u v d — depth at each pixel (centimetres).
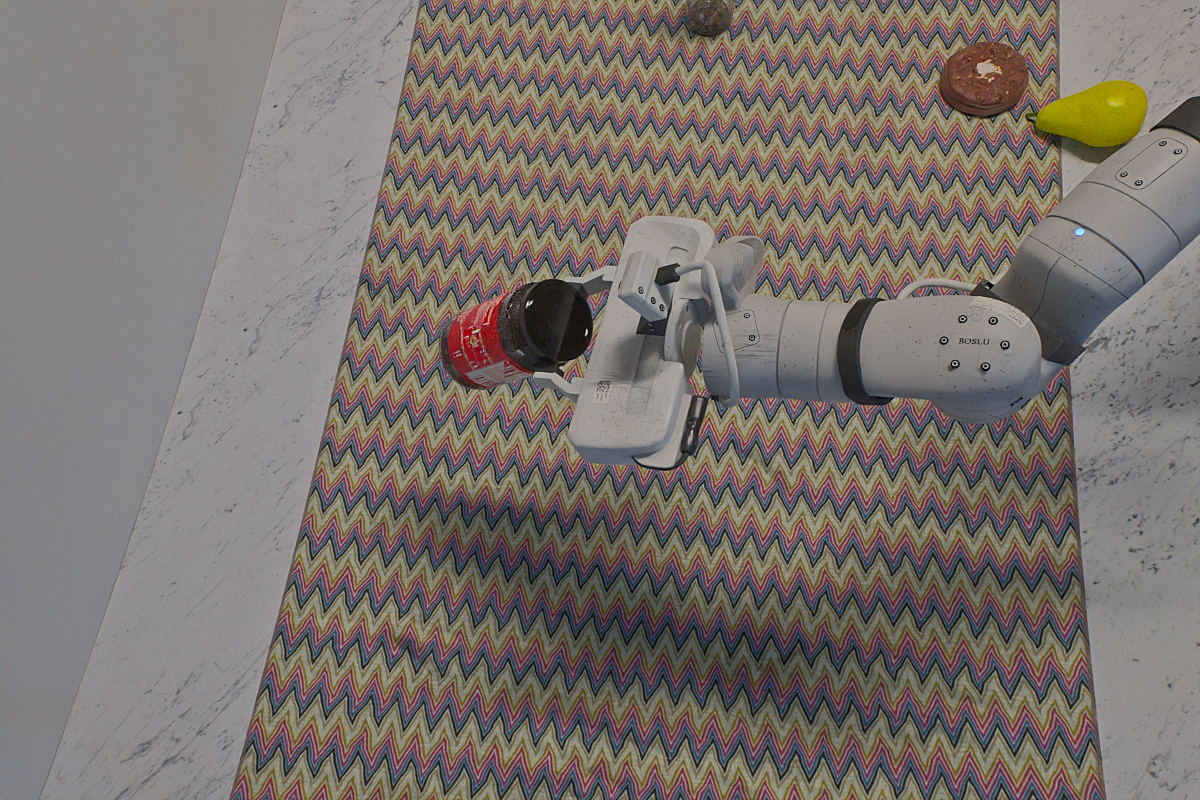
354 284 116.4
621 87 125.1
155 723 99.2
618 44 127.5
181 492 107.8
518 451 107.7
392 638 100.9
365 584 103.1
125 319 101.0
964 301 63.3
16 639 90.5
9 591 88.7
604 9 129.6
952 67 120.6
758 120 122.3
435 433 108.9
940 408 68.2
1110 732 95.3
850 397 67.3
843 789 94.1
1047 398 107.4
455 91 126.0
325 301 115.8
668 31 127.9
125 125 98.4
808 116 122.1
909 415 107.3
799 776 94.6
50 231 88.7
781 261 115.0
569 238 117.4
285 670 100.3
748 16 128.1
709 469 106.0
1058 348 63.3
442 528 104.9
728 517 103.9
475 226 118.6
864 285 113.3
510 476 106.7
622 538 103.6
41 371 89.3
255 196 121.5
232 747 98.0
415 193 120.6
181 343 112.2
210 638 101.9
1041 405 107.1
